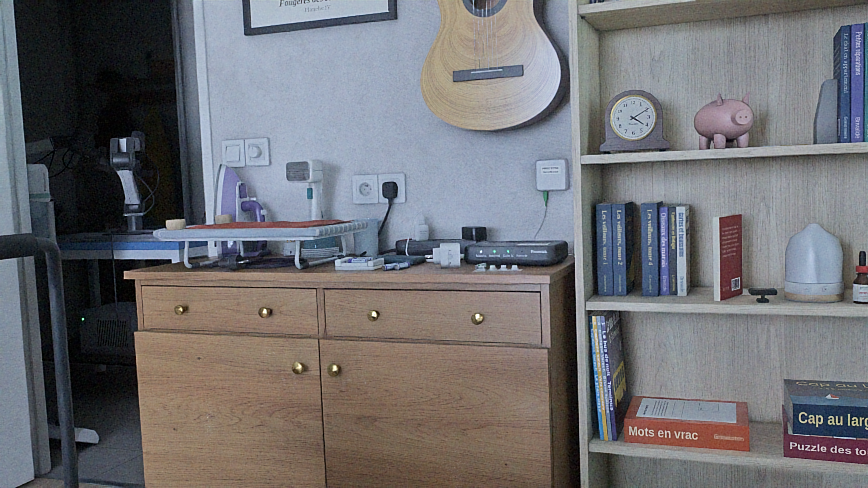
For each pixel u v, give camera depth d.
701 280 1.915
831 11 1.763
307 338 1.872
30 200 3.041
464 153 2.133
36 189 3.042
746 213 1.865
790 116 1.812
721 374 1.918
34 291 2.849
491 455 1.721
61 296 0.968
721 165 1.875
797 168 1.816
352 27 2.219
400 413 1.793
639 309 1.728
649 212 1.789
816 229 1.657
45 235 3.078
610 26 1.885
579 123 1.727
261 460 1.943
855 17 1.747
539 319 1.674
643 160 1.686
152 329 2.053
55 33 4.579
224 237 1.933
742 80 1.842
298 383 1.884
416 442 1.785
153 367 2.039
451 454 1.756
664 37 1.896
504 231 2.112
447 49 2.009
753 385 1.893
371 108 2.220
